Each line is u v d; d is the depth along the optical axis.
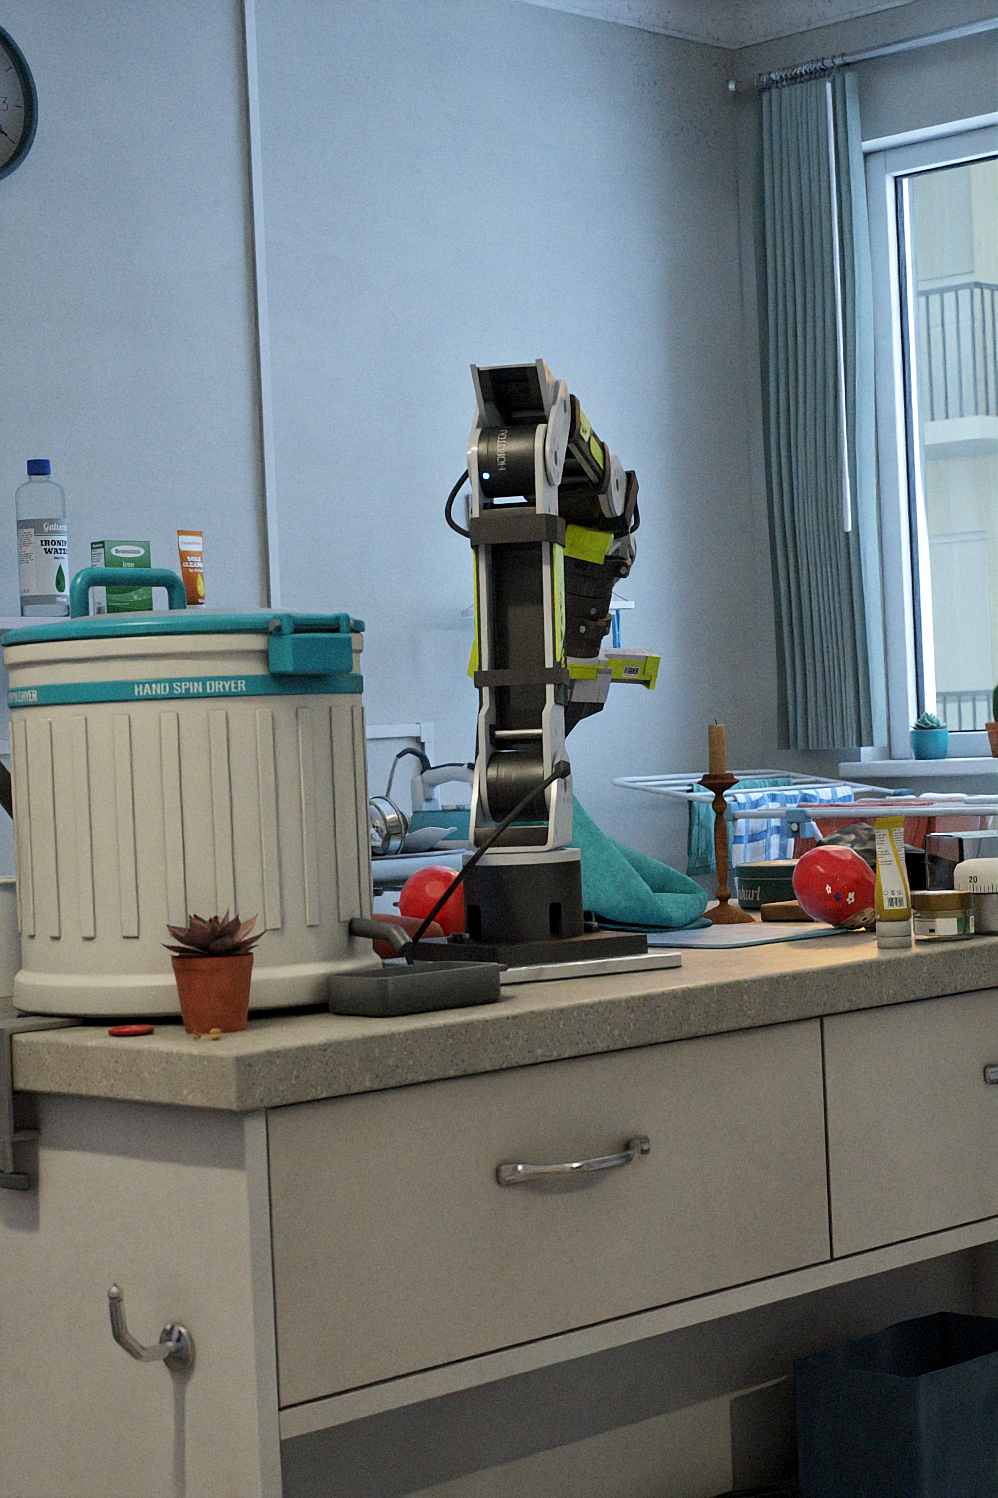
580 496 2.428
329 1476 2.143
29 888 1.951
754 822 5.182
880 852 2.261
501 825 2.092
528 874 2.150
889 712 5.663
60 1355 1.882
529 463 2.199
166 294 4.675
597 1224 1.970
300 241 4.894
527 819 2.204
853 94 5.476
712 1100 2.063
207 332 4.737
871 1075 2.202
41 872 1.939
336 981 1.905
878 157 5.635
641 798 5.499
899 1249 2.221
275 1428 1.750
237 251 4.790
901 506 5.631
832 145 5.435
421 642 5.079
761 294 5.690
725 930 2.490
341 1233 1.795
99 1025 1.911
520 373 2.232
